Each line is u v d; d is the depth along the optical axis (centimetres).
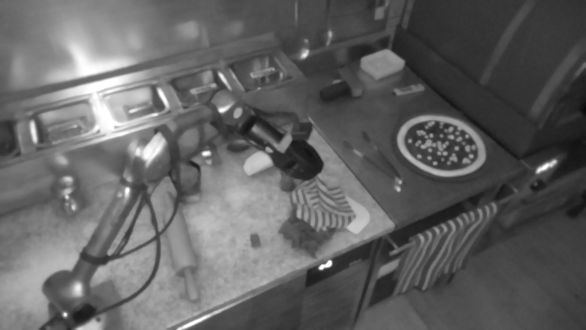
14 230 120.6
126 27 132.0
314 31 166.1
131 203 91.6
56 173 123.4
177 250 111.0
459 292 209.2
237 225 123.3
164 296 108.1
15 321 103.2
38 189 124.2
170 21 137.1
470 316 201.1
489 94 148.0
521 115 140.6
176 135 91.1
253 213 126.3
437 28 161.8
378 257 143.8
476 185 135.6
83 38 128.3
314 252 116.6
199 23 142.0
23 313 104.5
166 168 92.1
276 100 144.1
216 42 149.6
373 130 152.3
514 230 215.3
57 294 92.0
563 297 208.8
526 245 228.4
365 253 138.0
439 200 131.2
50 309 103.8
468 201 195.1
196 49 147.8
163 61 145.8
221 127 99.4
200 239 119.8
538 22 131.0
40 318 103.8
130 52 137.7
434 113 158.3
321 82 171.1
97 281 110.6
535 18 131.7
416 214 127.3
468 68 154.4
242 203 128.7
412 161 140.4
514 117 141.9
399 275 152.2
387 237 133.3
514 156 148.0
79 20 124.5
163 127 89.6
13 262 113.8
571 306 205.7
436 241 138.9
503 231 214.8
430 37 166.2
